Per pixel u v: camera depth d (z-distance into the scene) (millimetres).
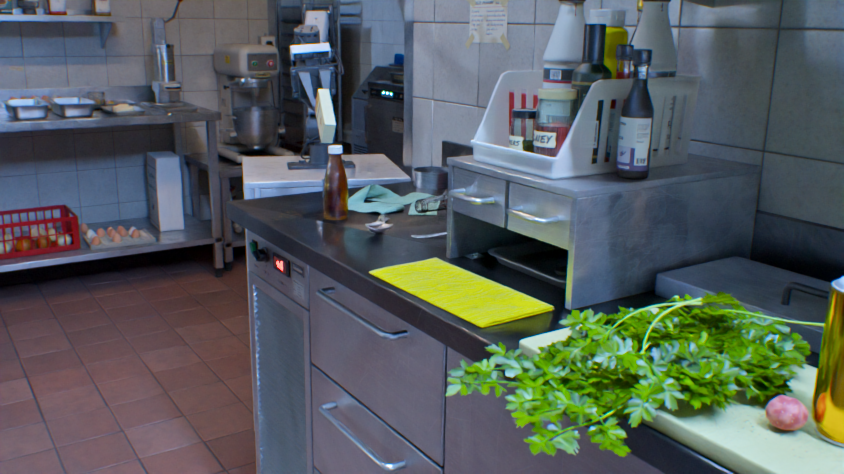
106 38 4222
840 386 754
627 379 843
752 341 931
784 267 1351
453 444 1253
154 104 4198
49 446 2582
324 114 1728
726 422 816
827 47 1262
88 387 2995
